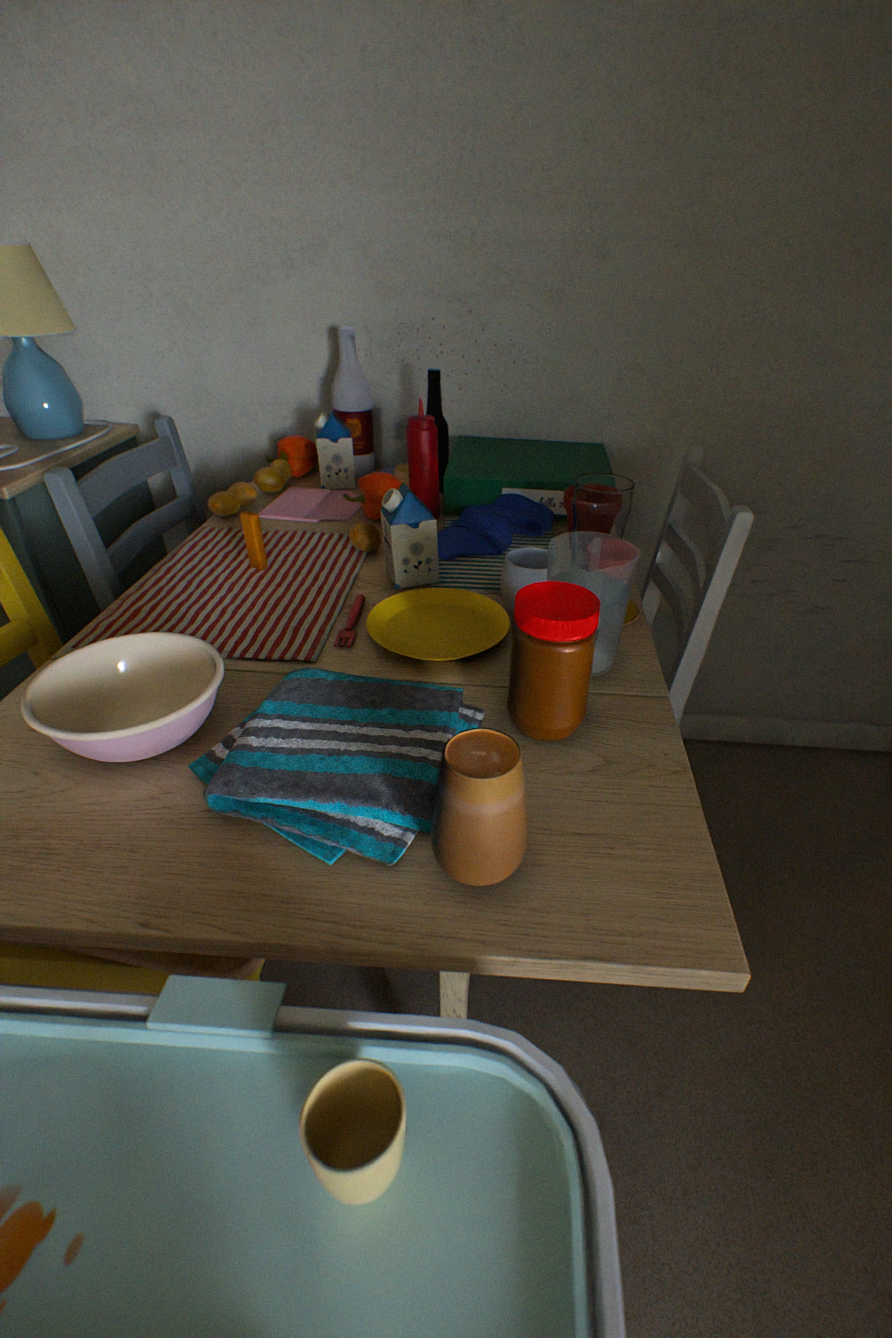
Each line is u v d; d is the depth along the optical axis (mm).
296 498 1247
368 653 813
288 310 1305
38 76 1121
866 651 1684
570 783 635
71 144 1172
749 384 1340
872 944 1336
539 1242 339
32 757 635
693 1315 863
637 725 714
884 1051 1158
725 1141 1032
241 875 530
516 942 490
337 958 489
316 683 687
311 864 542
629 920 510
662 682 786
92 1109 382
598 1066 1118
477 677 779
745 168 1143
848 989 1253
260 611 885
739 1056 1141
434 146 1148
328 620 873
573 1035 1160
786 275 1229
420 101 1114
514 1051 408
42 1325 307
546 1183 361
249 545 972
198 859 542
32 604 913
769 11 1031
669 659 1730
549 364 1337
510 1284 325
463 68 1088
